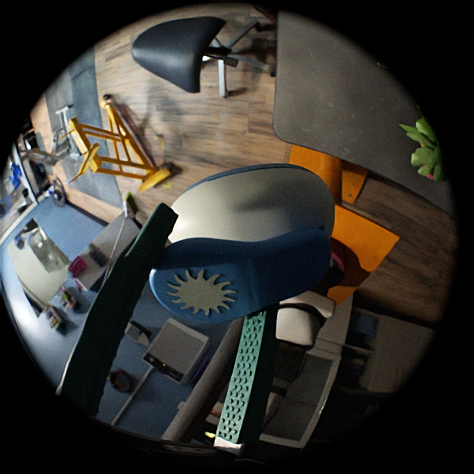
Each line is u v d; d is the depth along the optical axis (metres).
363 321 1.462
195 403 0.294
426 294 1.141
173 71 0.537
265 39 0.700
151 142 1.528
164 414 1.258
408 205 0.904
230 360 0.362
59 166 2.725
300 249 0.088
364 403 1.120
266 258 0.088
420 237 0.955
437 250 0.902
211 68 0.941
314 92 0.285
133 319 1.922
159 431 1.117
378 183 0.952
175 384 1.489
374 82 0.210
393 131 0.249
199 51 0.447
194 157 1.457
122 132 1.462
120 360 1.587
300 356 0.316
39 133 2.414
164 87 1.137
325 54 0.221
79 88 1.361
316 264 0.096
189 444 0.064
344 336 1.216
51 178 3.342
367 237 0.414
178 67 0.510
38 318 1.695
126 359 1.606
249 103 1.023
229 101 1.061
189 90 0.618
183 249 0.086
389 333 1.278
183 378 1.377
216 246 0.087
